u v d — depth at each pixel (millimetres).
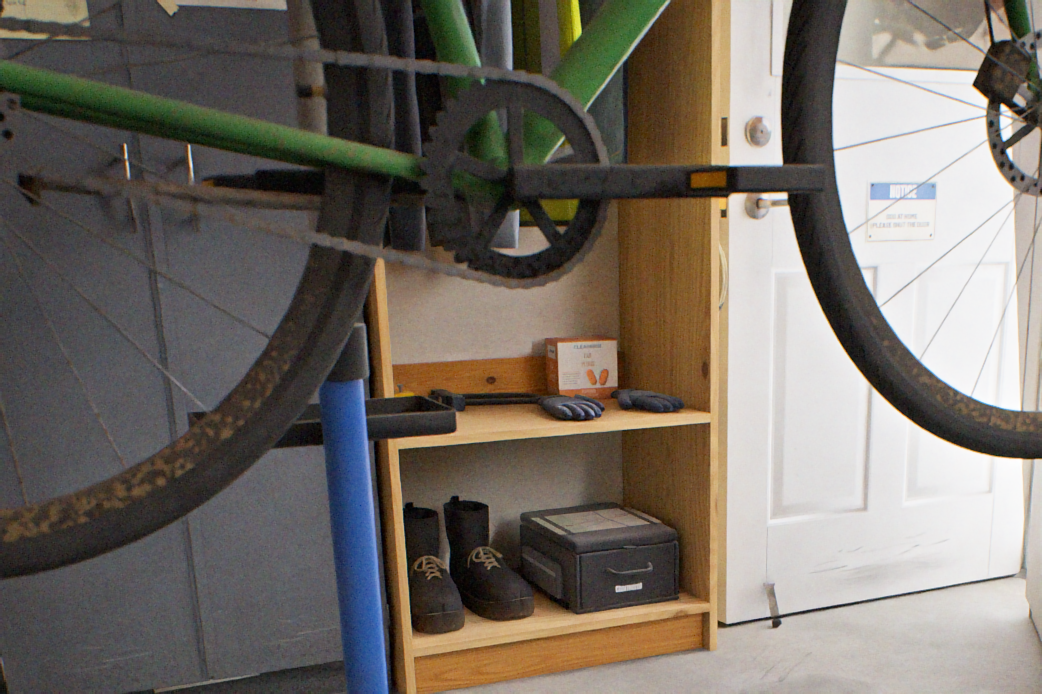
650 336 2953
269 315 2347
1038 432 1402
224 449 1035
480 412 2797
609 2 1075
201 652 2466
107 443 2290
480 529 2866
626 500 3208
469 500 3055
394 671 2705
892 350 1290
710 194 1093
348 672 1381
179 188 1022
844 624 3103
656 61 2732
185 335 2295
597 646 2829
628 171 1055
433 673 2677
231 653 2493
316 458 2457
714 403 2750
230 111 2224
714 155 2590
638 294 2975
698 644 2942
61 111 977
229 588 2456
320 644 2565
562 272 1078
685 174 1059
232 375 2349
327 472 1316
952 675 2759
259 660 2521
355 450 1304
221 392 2349
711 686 2710
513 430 2570
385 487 2538
